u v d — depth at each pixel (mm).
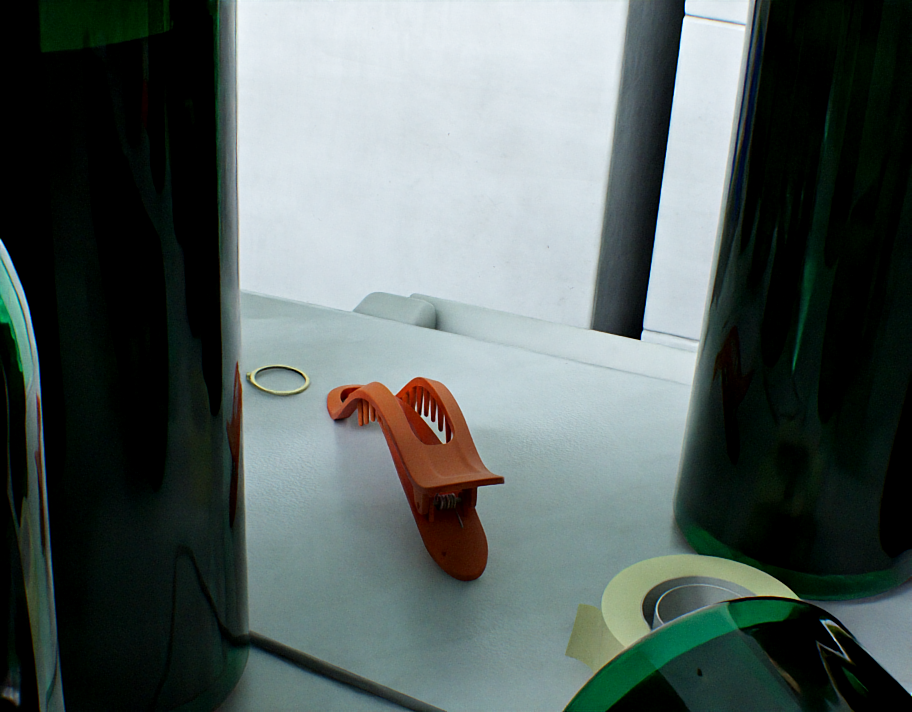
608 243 1731
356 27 1671
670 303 1698
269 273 1837
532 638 413
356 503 466
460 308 615
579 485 485
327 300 1827
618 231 1777
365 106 1707
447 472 438
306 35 1694
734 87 1573
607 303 1807
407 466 441
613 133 1632
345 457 490
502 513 467
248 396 520
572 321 1735
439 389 467
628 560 449
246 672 391
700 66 1576
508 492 478
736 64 1562
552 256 1710
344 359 548
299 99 1729
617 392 541
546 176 1673
